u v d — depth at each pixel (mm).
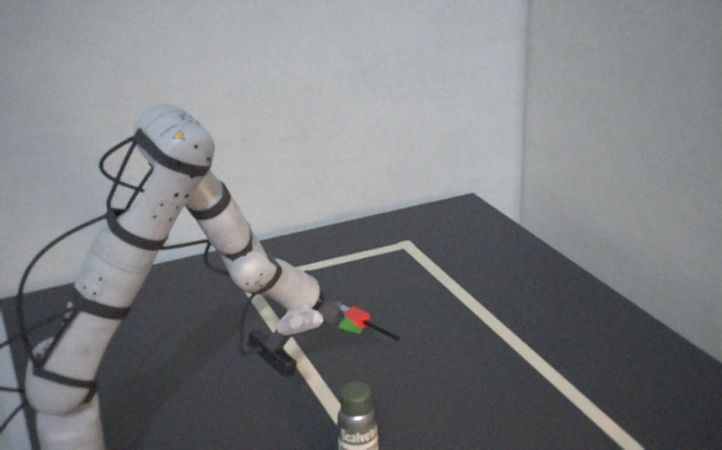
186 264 2479
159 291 2356
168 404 1938
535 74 2878
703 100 2250
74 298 1454
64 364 1476
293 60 2612
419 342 2107
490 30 2824
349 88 2711
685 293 2448
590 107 2655
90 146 2481
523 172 3056
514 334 2125
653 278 2554
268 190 2729
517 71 2916
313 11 2583
